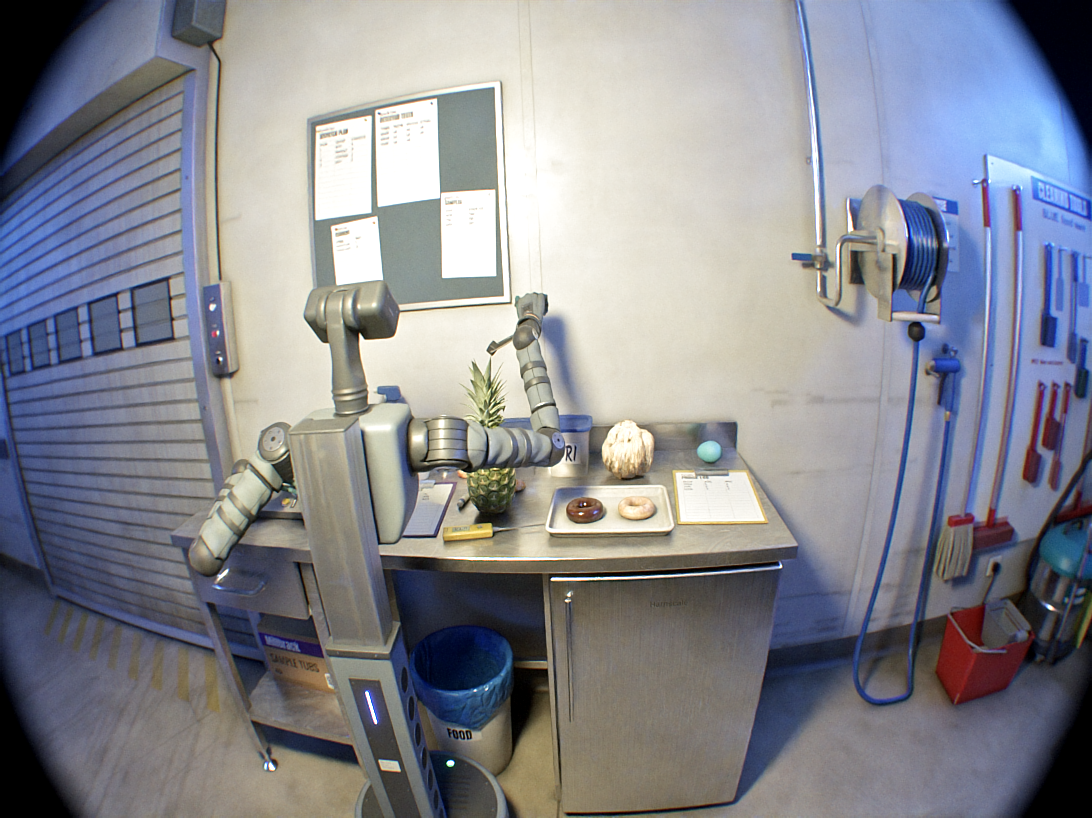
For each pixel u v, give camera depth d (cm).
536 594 190.2
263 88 151.1
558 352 168.1
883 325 156.3
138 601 209.6
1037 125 125.3
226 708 176.3
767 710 174.1
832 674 183.9
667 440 170.3
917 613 173.0
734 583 114.8
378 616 92.3
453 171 154.0
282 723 142.8
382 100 149.3
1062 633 133.6
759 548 110.8
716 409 168.6
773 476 172.6
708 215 153.8
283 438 100.5
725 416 168.9
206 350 170.1
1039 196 132.6
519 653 197.7
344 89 150.7
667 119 147.3
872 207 133.8
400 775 101.1
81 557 209.4
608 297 162.7
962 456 164.4
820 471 170.8
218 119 153.7
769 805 133.8
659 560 112.9
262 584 124.4
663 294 161.1
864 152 142.4
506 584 190.1
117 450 187.3
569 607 114.2
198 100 146.7
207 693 182.2
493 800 126.6
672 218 155.0
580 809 138.2
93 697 158.8
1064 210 131.3
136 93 138.2
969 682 141.3
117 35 114.7
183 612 206.0
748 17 135.1
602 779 133.8
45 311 173.9
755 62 139.2
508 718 159.3
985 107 129.0
